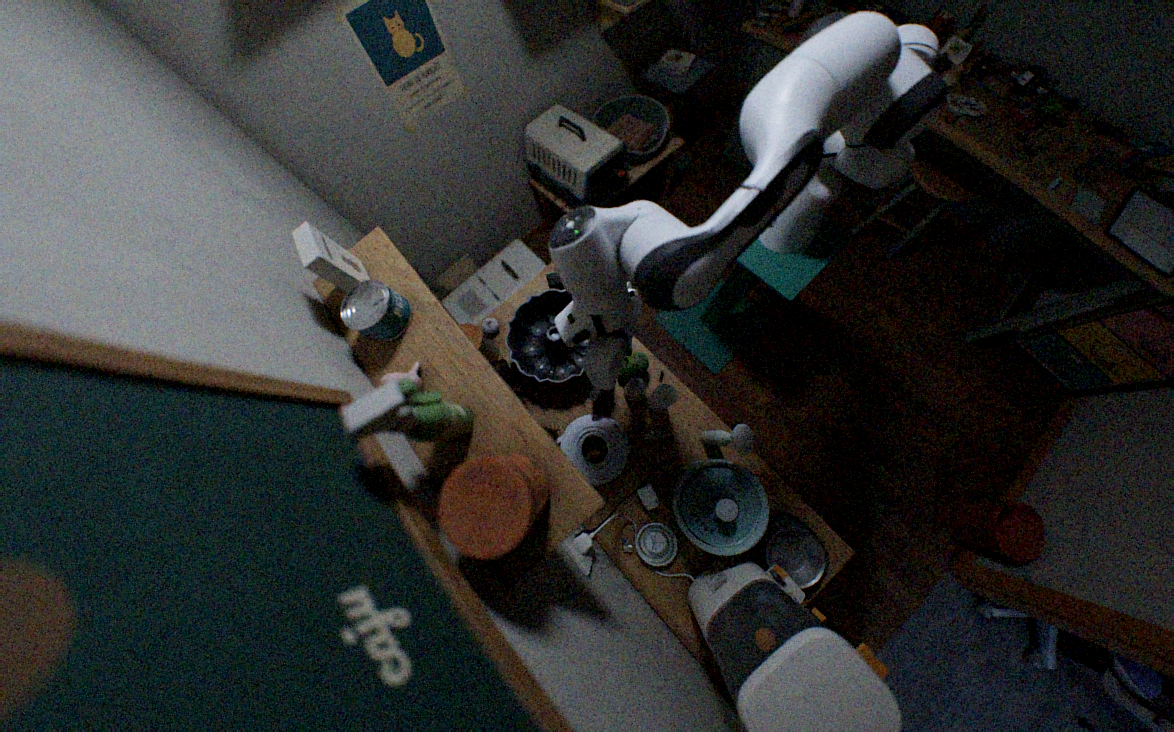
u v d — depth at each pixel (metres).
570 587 0.445
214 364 0.219
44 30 0.259
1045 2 0.832
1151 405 0.956
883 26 0.266
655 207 0.385
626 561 0.698
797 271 0.887
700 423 0.758
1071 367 1.151
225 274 0.302
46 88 0.213
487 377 0.392
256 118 0.716
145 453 0.132
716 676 0.613
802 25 1.150
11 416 0.092
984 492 1.253
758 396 1.506
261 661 0.116
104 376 0.134
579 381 0.825
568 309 0.495
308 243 0.364
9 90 0.183
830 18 0.340
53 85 0.222
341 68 0.765
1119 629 0.662
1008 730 0.993
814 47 0.289
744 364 1.556
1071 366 1.149
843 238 0.896
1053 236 1.245
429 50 0.871
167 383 0.164
